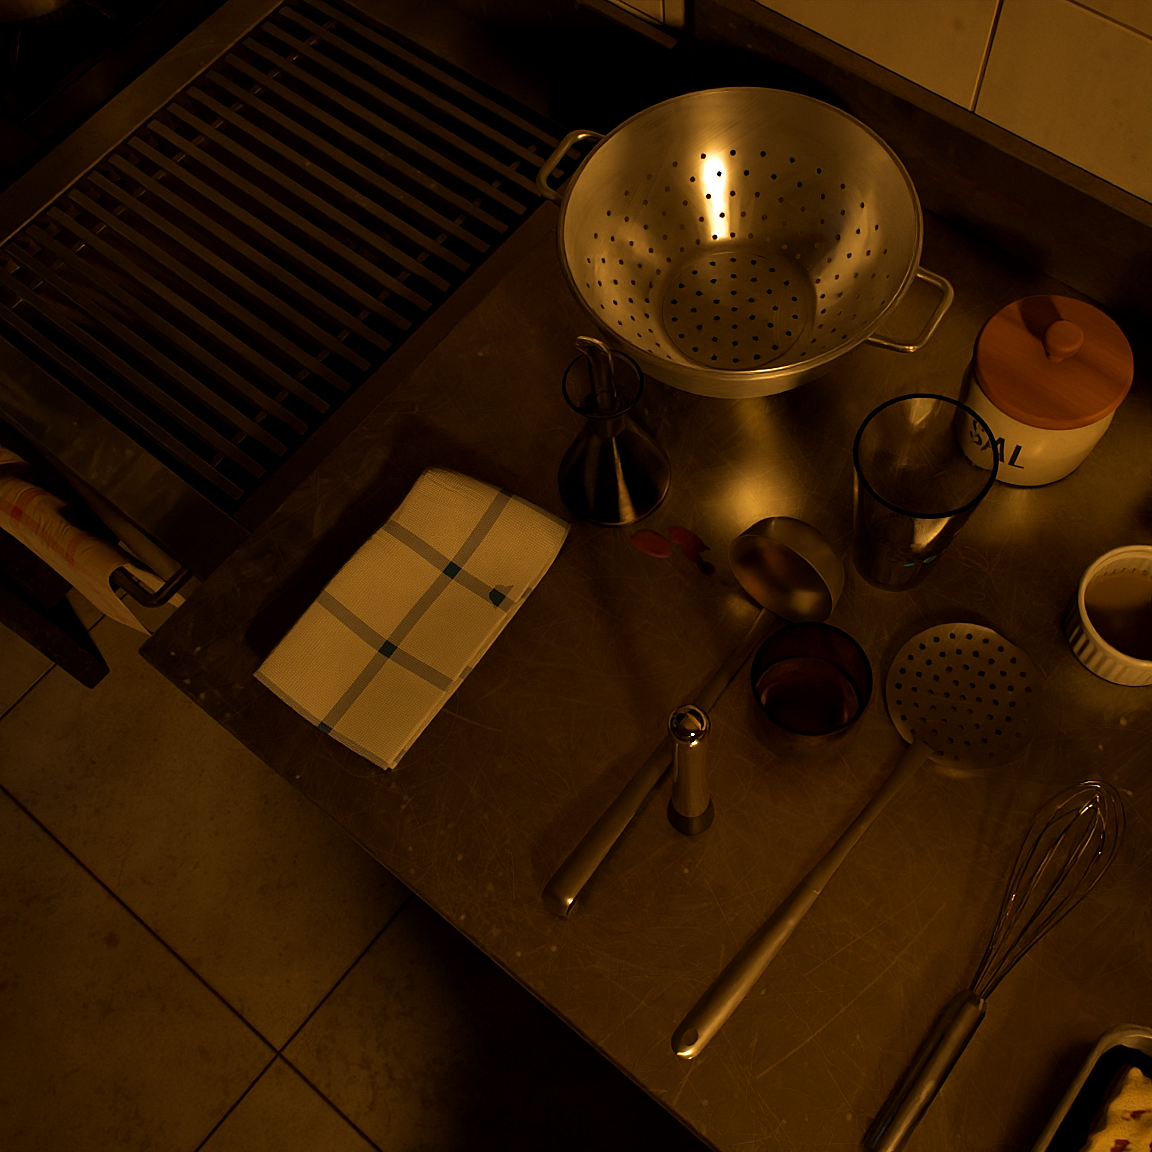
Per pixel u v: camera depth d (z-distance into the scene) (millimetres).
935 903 829
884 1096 785
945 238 1040
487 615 927
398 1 1306
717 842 856
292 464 1093
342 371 1236
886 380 990
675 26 1120
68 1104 1662
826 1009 808
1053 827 843
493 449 991
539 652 920
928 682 885
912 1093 763
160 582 1150
